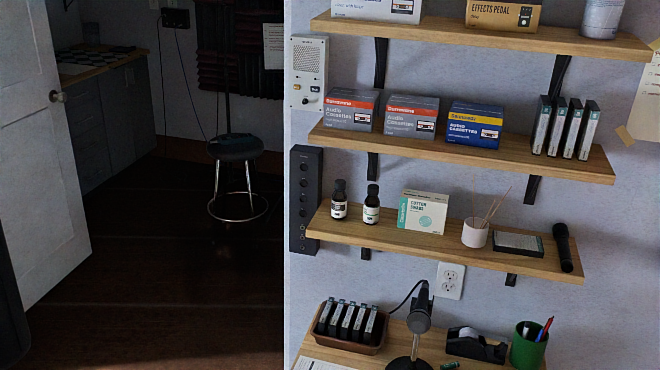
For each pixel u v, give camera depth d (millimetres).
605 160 1104
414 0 1033
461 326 1415
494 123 1106
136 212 3536
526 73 1163
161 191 3808
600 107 1154
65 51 3769
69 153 2779
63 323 2583
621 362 1410
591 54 959
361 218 1330
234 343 2513
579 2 1080
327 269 1521
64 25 3845
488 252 1218
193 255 3130
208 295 2815
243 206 3666
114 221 3425
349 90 1225
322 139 1163
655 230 1238
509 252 1216
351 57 1244
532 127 1209
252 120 3989
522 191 1279
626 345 1385
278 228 3432
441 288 1446
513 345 1359
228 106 3617
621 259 1289
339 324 1435
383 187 1366
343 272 1511
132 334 2537
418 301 1217
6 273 2206
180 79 3994
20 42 2365
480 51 1167
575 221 1277
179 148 4245
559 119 1071
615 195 1227
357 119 1179
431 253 1216
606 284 1326
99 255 3091
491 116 1106
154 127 4201
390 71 1235
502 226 1323
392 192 1366
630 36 1041
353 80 1266
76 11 3940
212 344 2501
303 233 1432
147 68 3989
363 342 1372
